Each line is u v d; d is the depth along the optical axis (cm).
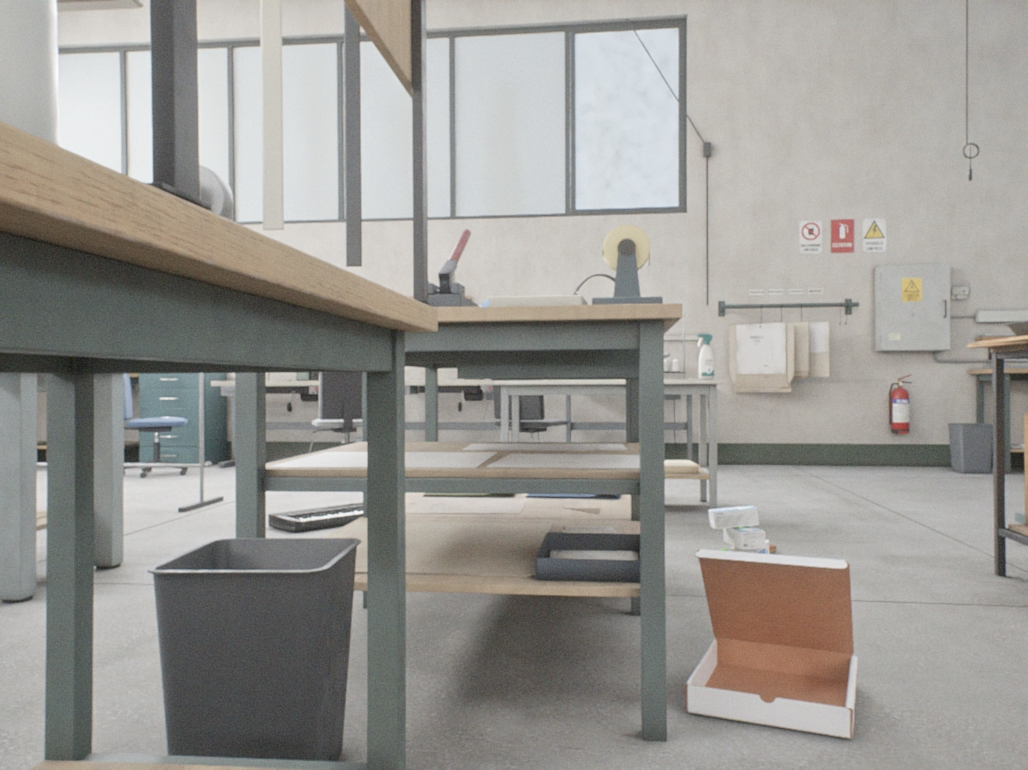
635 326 176.3
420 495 332.8
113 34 833.9
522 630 252.5
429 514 283.8
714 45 767.8
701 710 186.9
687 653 230.8
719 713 185.3
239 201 830.6
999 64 740.3
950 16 744.9
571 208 790.5
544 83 796.3
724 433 766.4
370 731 117.7
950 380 744.4
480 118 803.2
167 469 750.3
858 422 753.1
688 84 770.4
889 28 750.7
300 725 145.9
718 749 170.8
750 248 763.9
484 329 180.0
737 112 765.4
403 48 111.8
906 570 333.4
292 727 145.8
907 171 748.7
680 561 349.7
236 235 58.3
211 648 145.6
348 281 82.9
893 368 749.8
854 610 274.7
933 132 746.3
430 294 179.7
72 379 122.8
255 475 184.4
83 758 124.5
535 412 637.4
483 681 209.5
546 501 313.9
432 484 182.4
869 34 752.5
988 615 269.7
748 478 655.4
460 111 805.5
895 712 190.3
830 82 756.2
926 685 207.3
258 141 828.4
